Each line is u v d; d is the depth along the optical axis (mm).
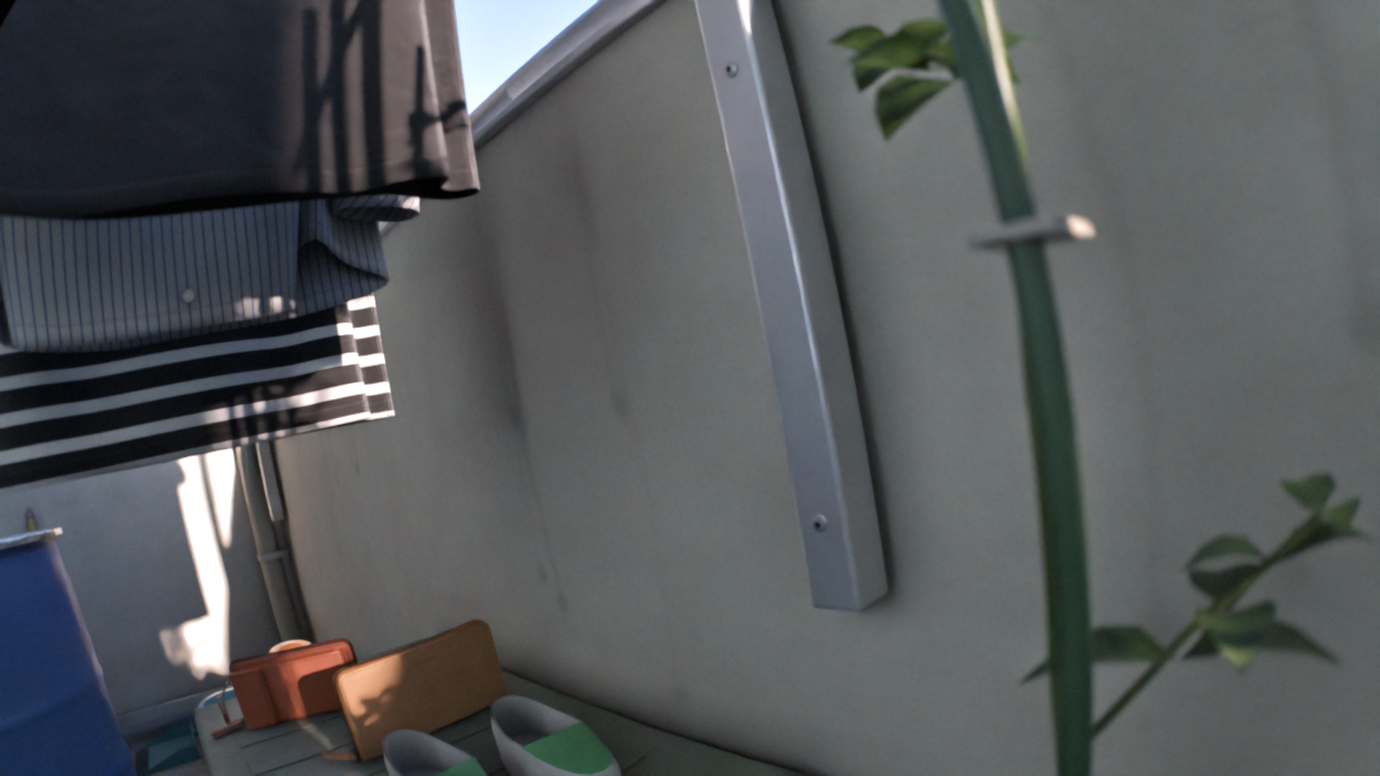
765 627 565
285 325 570
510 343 776
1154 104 299
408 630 1228
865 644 496
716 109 513
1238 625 146
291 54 323
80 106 243
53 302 309
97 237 328
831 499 436
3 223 289
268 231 415
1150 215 315
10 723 738
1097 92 320
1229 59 264
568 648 799
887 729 491
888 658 483
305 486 1659
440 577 1050
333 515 1484
